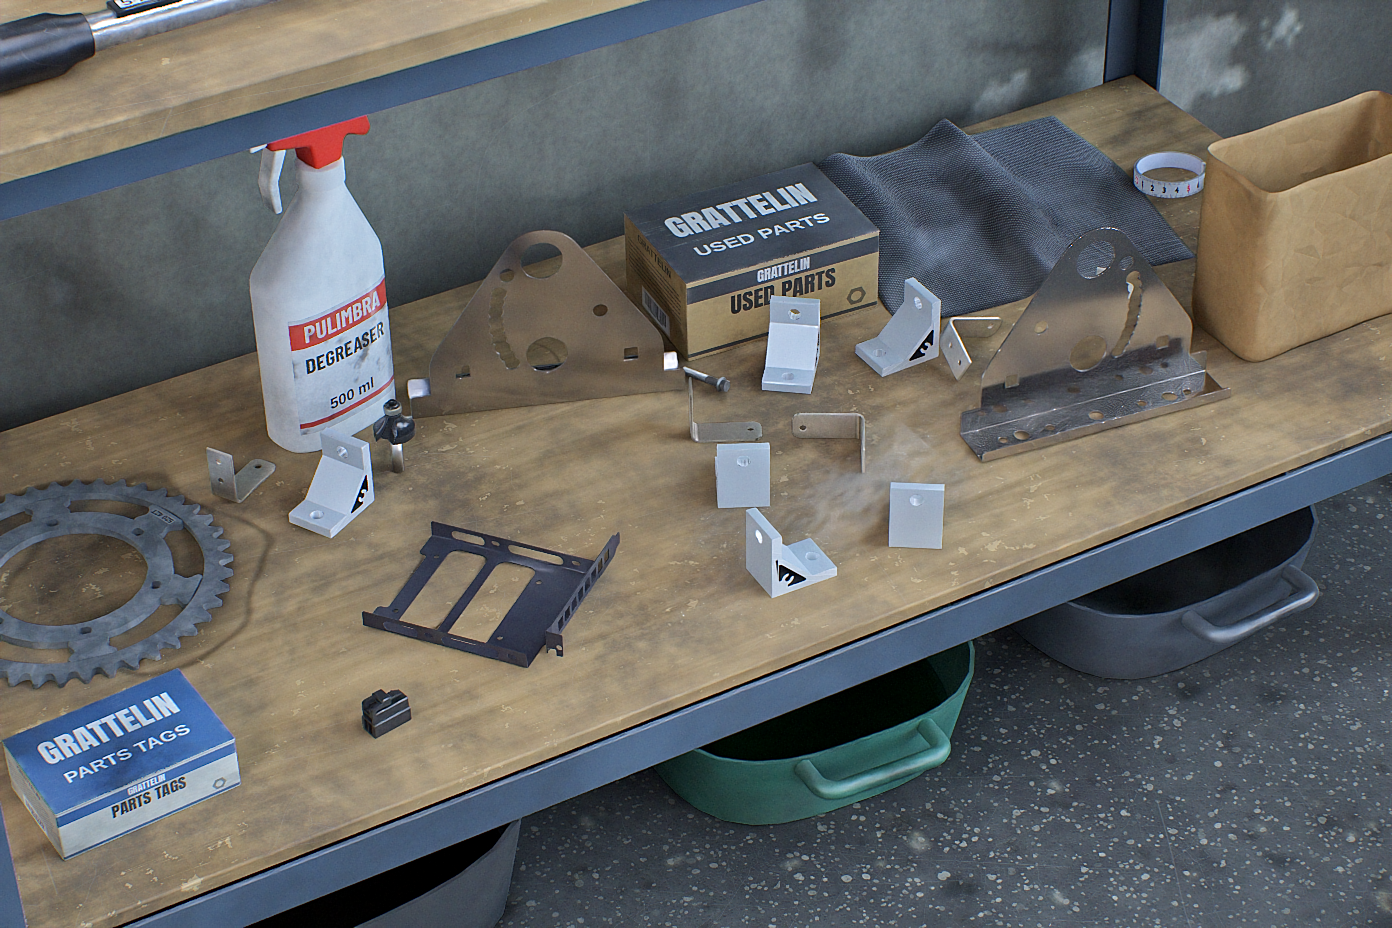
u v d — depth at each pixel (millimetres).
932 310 2194
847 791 2121
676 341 2231
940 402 2177
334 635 1977
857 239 2229
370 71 1516
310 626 1985
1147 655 2300
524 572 2027
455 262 2371
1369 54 2785
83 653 1957
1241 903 2132
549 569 2027
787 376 2197
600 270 2117
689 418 2148
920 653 2017
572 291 2123
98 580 2026
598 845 2189
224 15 1524
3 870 1700
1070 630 2299
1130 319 2258
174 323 2266
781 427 2155
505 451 2136
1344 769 2242
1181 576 2420
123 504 2093
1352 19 2748
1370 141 2255
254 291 2067
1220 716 2291
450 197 2335
